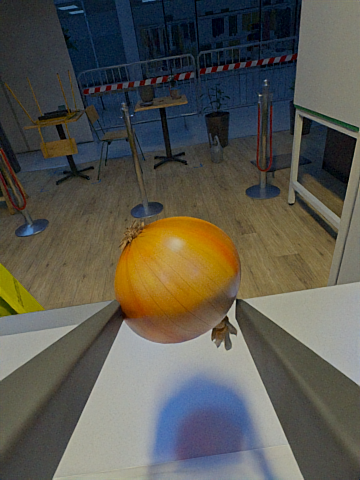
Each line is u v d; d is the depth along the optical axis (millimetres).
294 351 100
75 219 2849
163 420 231
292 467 195
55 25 4421
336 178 2815
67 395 84
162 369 268
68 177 3807
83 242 2471
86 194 3335
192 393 246
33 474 65
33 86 4837
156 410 239
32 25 4401
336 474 60
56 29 4448
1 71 4690
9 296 900
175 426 227
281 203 2561
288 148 3682
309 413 72
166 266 143
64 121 3211
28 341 317
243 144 4058
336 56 1548
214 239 154
